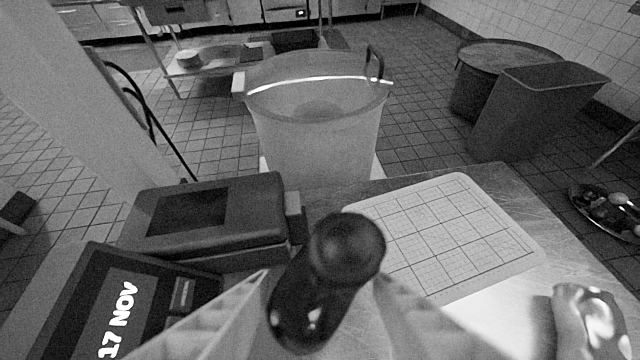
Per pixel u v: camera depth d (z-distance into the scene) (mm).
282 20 3874
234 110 2408
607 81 1320
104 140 286
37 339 164
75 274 195
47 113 252
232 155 1958
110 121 285
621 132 1924
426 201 477
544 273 380
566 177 1672
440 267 390
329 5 2165
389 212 463
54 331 171
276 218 281
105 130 277
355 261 91
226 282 316
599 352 265
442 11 3798
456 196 483
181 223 281
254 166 1861
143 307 224
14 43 204
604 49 1956
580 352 272
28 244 1479
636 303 347
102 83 281
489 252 403
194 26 3754
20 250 1453
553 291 340
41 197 1731
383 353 319
